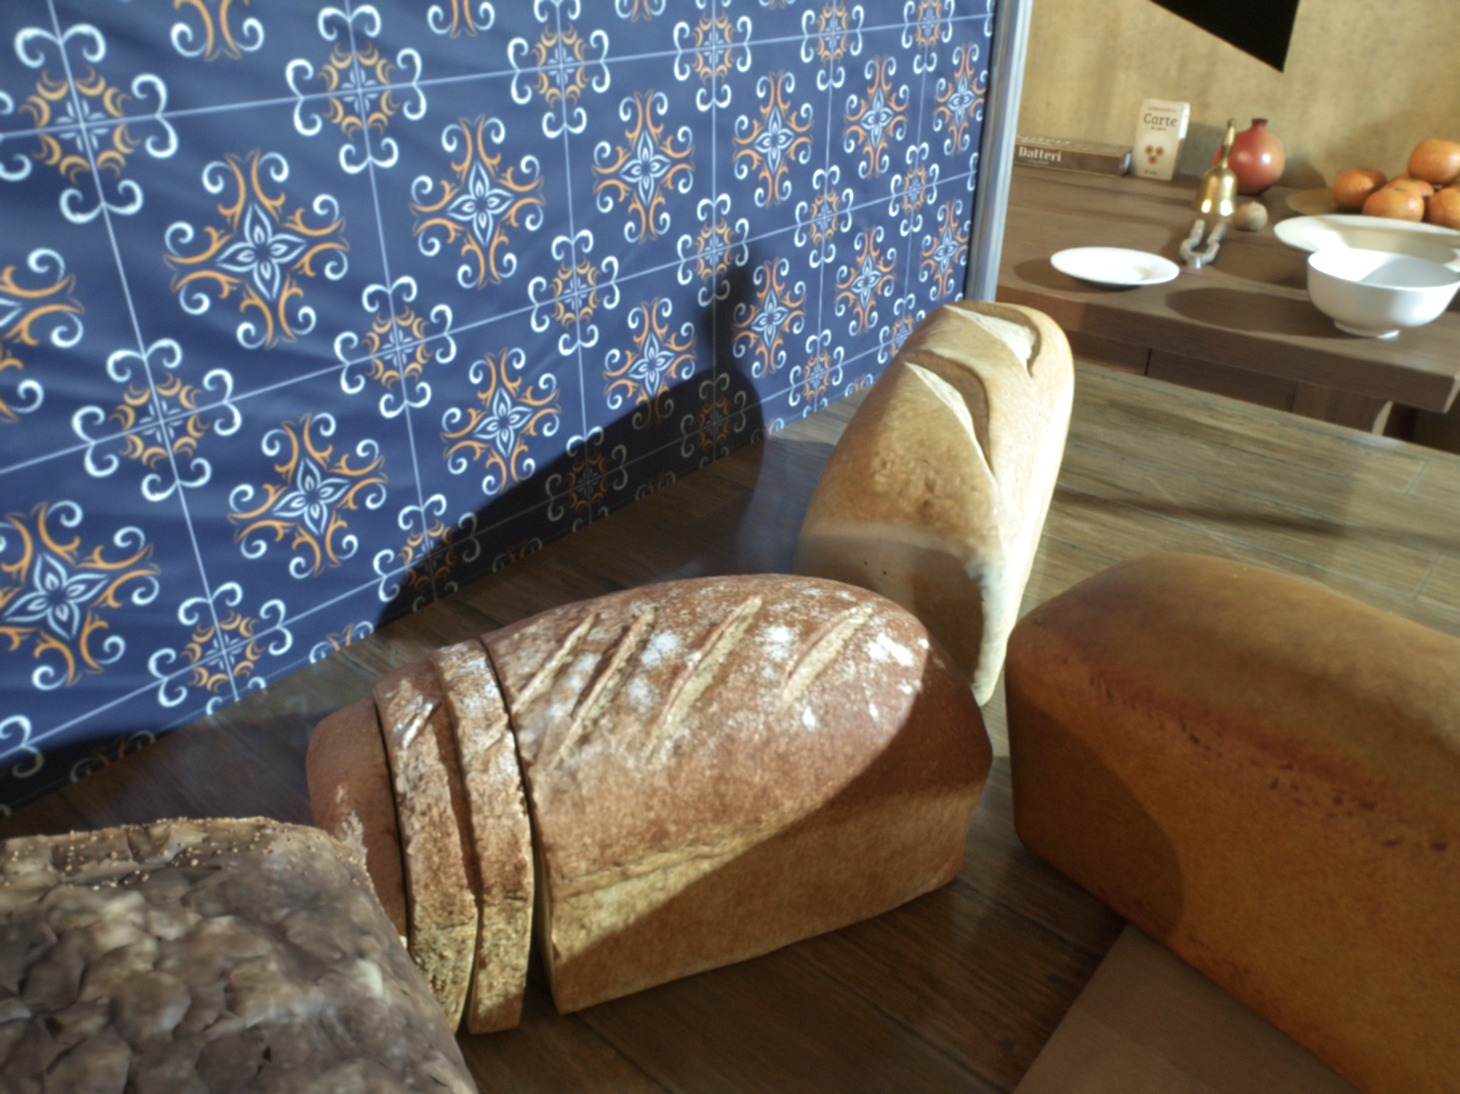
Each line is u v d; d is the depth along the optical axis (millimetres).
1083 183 1477
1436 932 294
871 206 810
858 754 370
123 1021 187
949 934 413
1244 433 812
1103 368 925
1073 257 1114
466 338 567
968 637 501
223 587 507
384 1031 206
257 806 470
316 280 492
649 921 368
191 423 470
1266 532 682
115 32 399
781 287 758
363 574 566
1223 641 353
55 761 472
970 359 563
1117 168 1501
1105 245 1203
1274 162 1382
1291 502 717
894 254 856
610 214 615
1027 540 518
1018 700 399
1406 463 769
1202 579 385
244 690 534
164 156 426
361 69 476
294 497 520
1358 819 307
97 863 220
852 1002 387
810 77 708
